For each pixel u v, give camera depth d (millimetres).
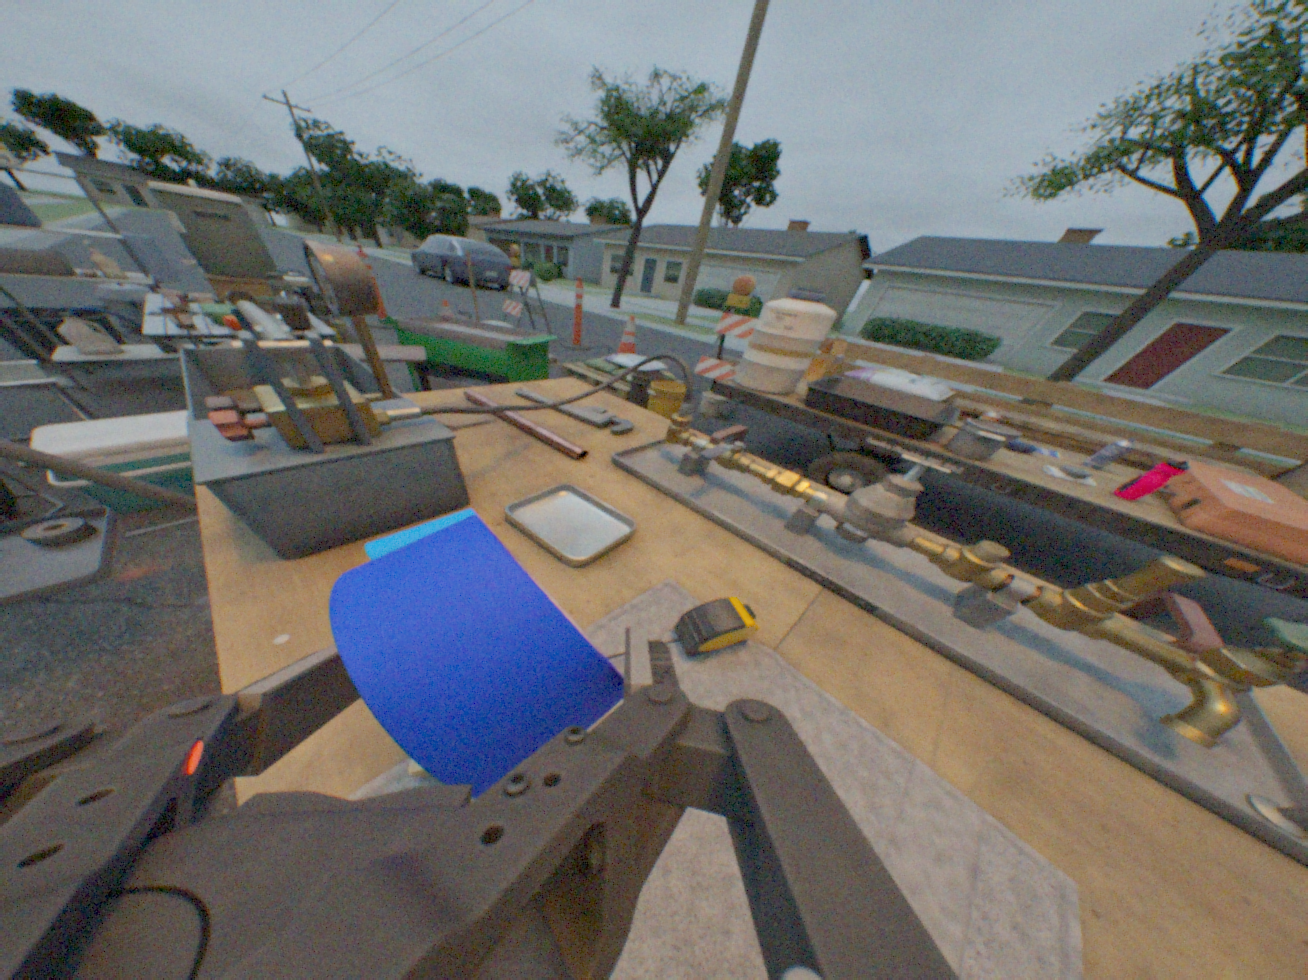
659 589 381
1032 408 2040
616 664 300
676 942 179
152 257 1867
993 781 266
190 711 66
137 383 2138
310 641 288
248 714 72
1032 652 375
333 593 103
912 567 474
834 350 2359
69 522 744
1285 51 2956
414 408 377
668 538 463
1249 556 1082
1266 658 276
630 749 58
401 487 379
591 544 428
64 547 725
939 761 273
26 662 830
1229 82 3344
